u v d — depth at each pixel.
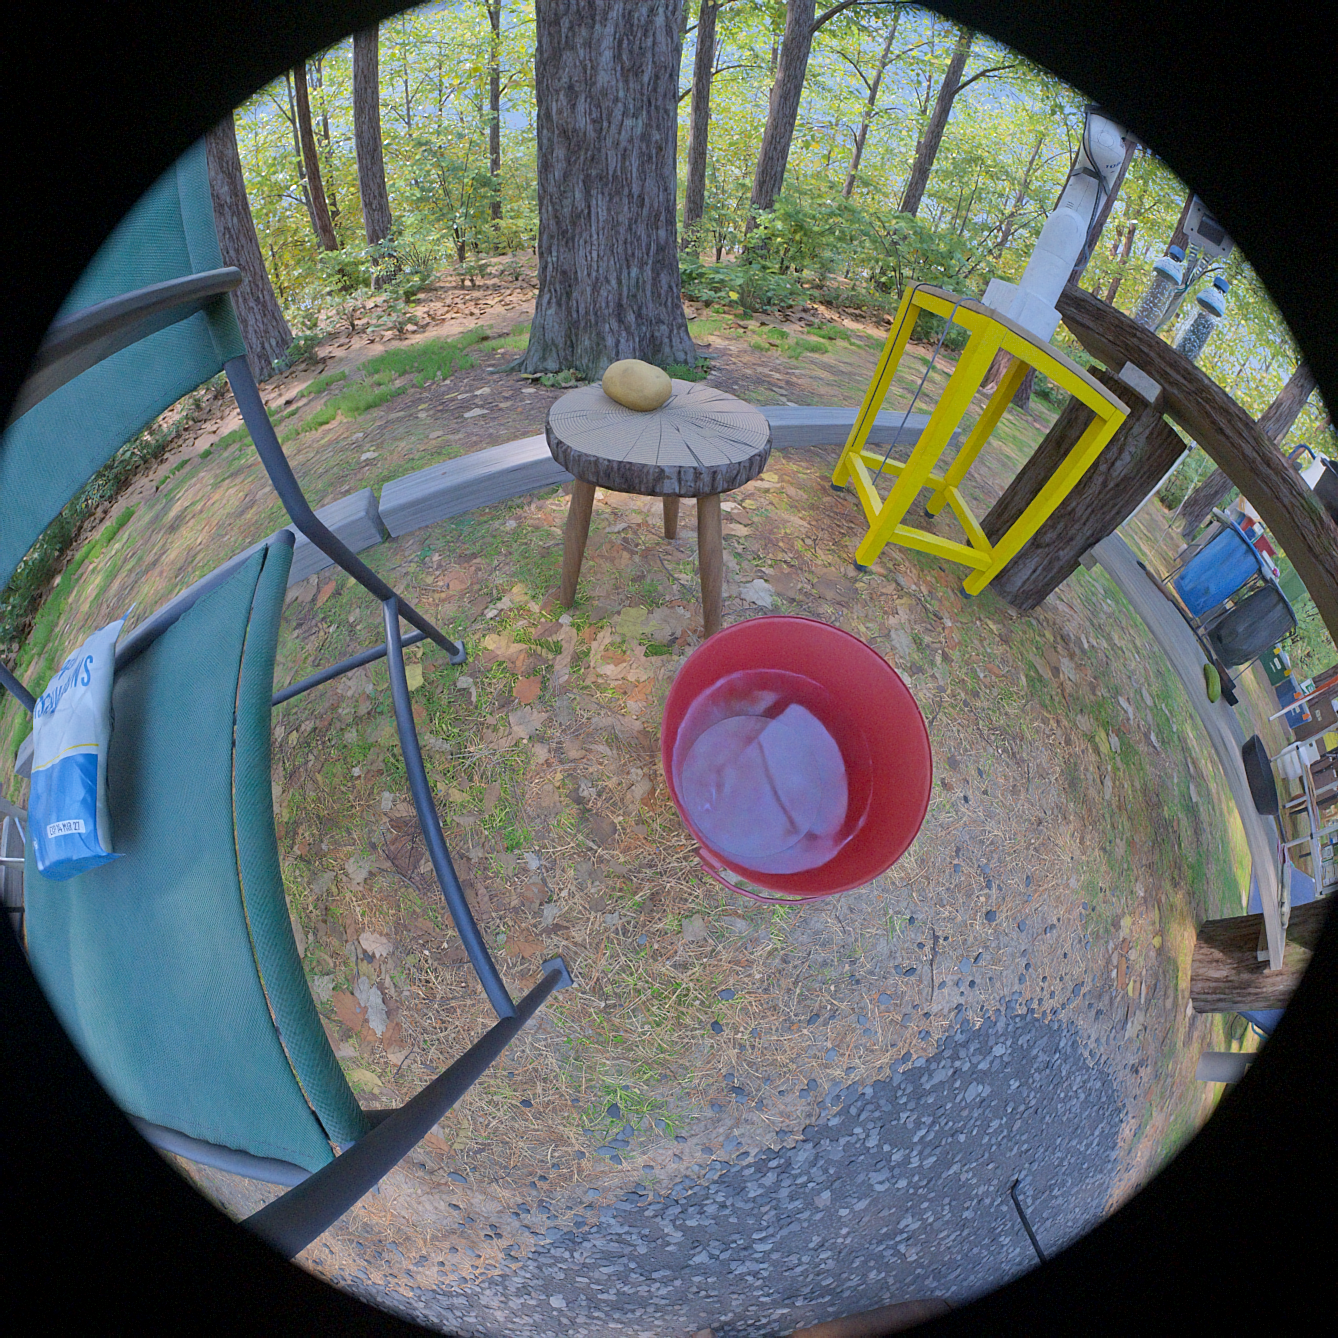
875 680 0.399
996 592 0.851
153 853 0.097
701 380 1.363
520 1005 0.255
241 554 0.612
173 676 0.147
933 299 0.413
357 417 1.193
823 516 0.909
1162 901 0.383
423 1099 0.093
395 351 1.721
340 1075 0.072
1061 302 0.302
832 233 3.589
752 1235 0.163
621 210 0.745
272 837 0.120
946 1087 0.286
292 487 0.188
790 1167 0.239
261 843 0.111
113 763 0.107
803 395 1.400
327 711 0.544
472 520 0.811
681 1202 0.208
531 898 0.448
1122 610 0.958
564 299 1.062
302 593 0.674
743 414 0.438
